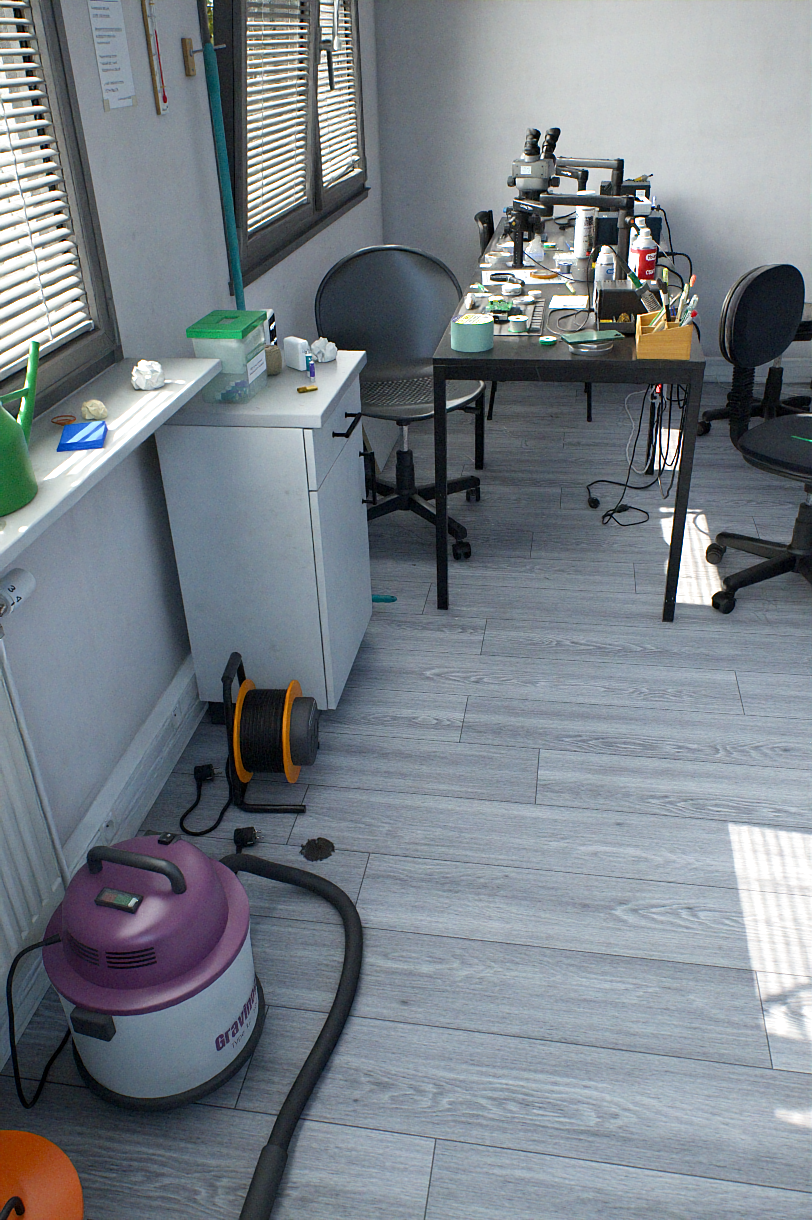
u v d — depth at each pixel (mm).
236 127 2424
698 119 4084
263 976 1749
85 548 1878
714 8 3882
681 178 4206
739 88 4004
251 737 2062
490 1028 1641
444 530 2714
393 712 2420
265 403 2019
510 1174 1430
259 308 2825
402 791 2165
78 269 1781
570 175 3665
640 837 2016
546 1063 1582
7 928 1480
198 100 2300
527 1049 1605
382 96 4242
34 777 1582
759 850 1972
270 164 2773
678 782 2158
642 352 2394
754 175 4153
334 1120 1511
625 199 2785
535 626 2746
